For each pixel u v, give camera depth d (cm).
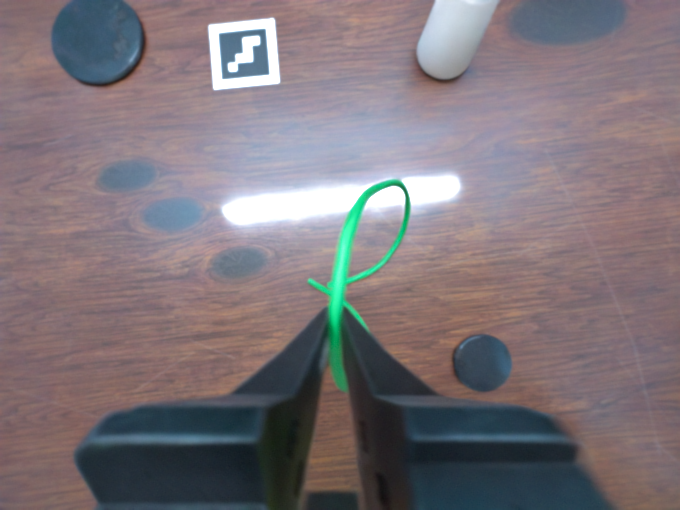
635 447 29.4
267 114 30.9
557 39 30.6
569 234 30.1
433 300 30.1
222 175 30.8
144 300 30.6
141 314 30.5
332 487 29.8
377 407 6.6
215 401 5.5
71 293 30.7
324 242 30.4
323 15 31.1
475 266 30.1
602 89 30.4
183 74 31.2
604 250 30.0
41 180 31.1
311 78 30.9
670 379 29.5
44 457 30.3
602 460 29.4
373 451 7.2
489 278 30.1
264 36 31.1
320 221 30.5
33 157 31.2
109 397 30.4
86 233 30.9
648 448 29.4
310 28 31.1
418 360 30.0
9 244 31.0
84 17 30.5
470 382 29.0
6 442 30.4
